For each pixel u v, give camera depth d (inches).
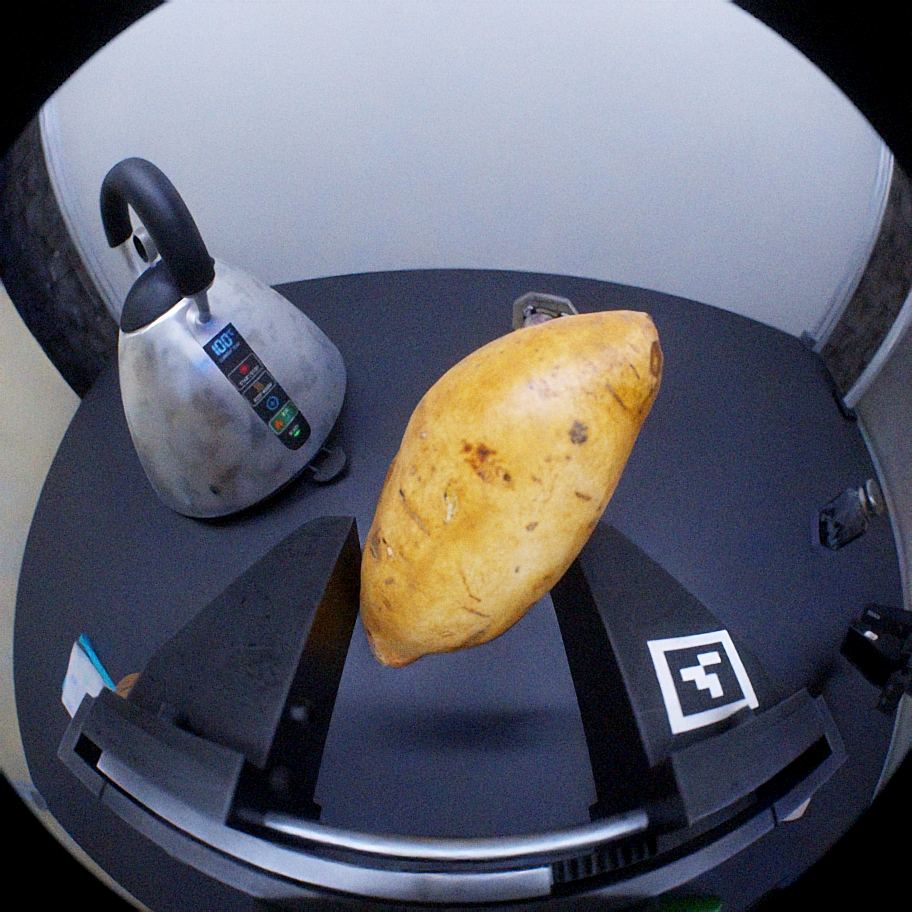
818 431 11.83
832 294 11.79
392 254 17.11
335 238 16.04
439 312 15.65
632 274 16.64
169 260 4.57
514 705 7.69
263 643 2.18
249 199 13.09
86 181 6.93
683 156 9.46
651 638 2.19
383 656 3.52
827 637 6.67
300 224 15.03
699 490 10.59
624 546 3.26
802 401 12.93
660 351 2.59
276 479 9.62
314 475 10.62
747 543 9.38
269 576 2.87
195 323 6.71
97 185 7.82
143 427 7.28
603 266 16.59
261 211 13.91
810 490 10.14
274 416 8.89
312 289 17.61
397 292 16.75
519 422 2.43
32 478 12.21
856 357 18.37
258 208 13.71
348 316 15.86
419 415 2.98
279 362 8.84
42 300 15.51
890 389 18.34
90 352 24.48
